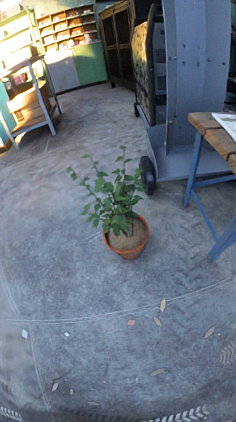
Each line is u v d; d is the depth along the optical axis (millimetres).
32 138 1428
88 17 1525
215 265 615
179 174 744
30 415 238
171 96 606
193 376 376
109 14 1057
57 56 1764
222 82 527
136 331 508
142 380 392
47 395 334
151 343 476
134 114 1428
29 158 1209
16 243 761
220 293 548
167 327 505
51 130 1334
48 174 1045
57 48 1751
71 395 348
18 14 958
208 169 749
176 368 407
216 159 787
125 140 1168
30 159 1198
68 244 737
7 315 542
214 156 802
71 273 657
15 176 1096
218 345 432
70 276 649
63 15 1371
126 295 591
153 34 495
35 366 415
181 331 489
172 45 434
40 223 820
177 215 770
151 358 442
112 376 407
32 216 853
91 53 1872
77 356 456
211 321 492
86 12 1398
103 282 627
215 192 825
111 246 552
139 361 439
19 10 876
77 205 863
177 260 650
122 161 1029
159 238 714
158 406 314
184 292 573
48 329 518
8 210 903
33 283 635
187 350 443
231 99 1370
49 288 621
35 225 816
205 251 656
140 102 1116
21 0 780
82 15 1368
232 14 793
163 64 625
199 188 850
